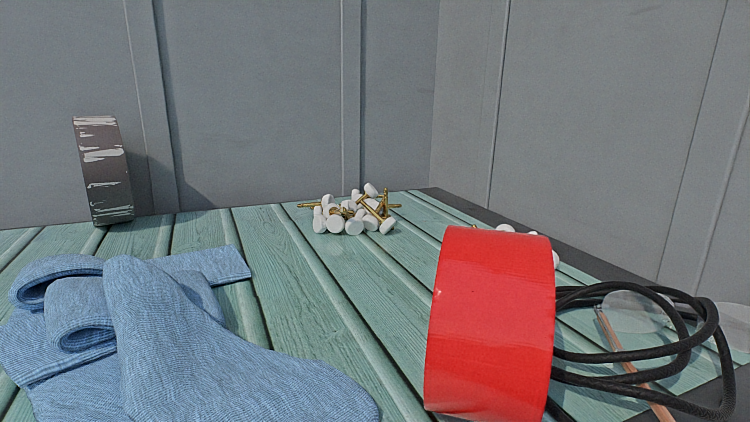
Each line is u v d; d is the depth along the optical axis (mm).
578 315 332
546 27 497
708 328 250
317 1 618
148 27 535
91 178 444
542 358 172
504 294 182
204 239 474
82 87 530
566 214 499
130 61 544
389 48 686
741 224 336
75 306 257
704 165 350
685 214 368
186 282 321
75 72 523
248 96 616
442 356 183
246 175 649
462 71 661
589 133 458
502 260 194
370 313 329
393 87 709
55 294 275
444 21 692
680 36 363
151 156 580
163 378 219
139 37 535
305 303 341
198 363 239
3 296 343
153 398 210
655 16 381
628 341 299
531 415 179
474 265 193
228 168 634
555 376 242
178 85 574
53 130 531
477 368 179
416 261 427
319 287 368
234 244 461
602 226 455
